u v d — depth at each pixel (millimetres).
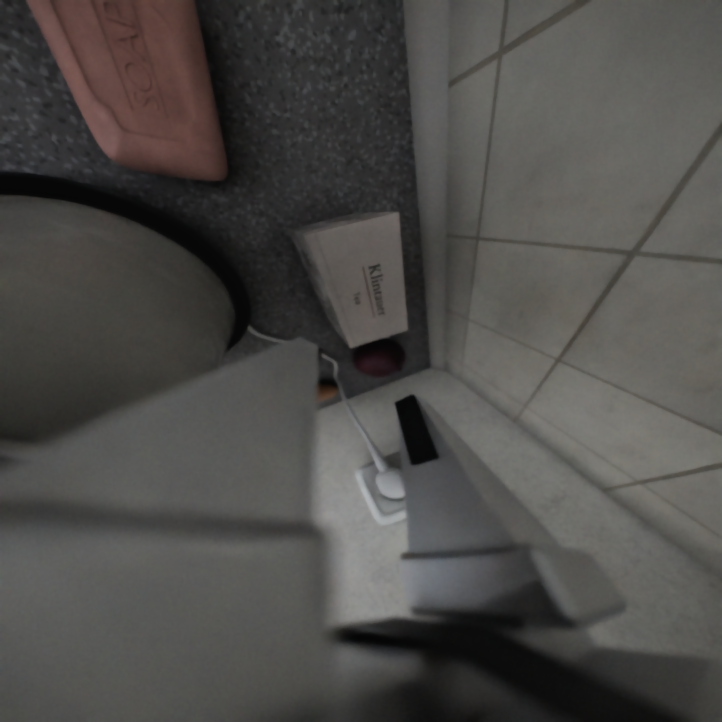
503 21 110
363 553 243
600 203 116
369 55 139
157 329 88
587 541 211
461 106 146
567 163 119
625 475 200
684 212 96
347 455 335
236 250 192
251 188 167
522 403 269
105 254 94
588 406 192
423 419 80
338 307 186
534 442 288
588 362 170
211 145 131
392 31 135
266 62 130
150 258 114
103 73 104
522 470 267
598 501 230
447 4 123
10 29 102
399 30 136
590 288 142
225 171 144
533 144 126
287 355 53
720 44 72
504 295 202
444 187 191
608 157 105
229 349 262
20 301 58
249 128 145
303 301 247
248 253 197
